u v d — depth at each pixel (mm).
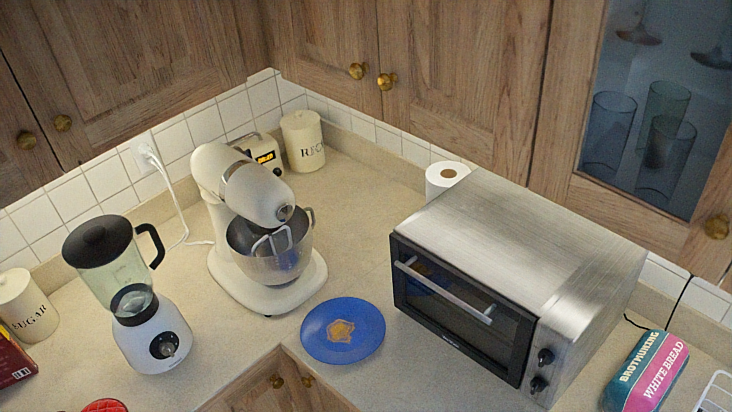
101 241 958
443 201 1177
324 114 1731
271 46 1184
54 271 1347
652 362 1037
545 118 771
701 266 723
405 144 1539
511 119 817
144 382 1173
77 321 1301
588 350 1079
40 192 1227
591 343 1063
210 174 1168
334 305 1303
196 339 1257
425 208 1161
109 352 1232
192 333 1269
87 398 1142
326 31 992
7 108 825
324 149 1718
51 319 1262
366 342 1230
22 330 1207
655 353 1052
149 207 1494
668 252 752
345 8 928
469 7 744
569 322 939
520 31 710
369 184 1652
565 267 1031
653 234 754
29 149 864
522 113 795
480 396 1136
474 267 1037
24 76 821
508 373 1103
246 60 1181
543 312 956
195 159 1202
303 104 1761
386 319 1287
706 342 1166
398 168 1610
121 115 999
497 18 731
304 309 1315
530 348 1006
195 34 1036
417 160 1544
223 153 1182
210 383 1171
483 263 1044
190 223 1553
